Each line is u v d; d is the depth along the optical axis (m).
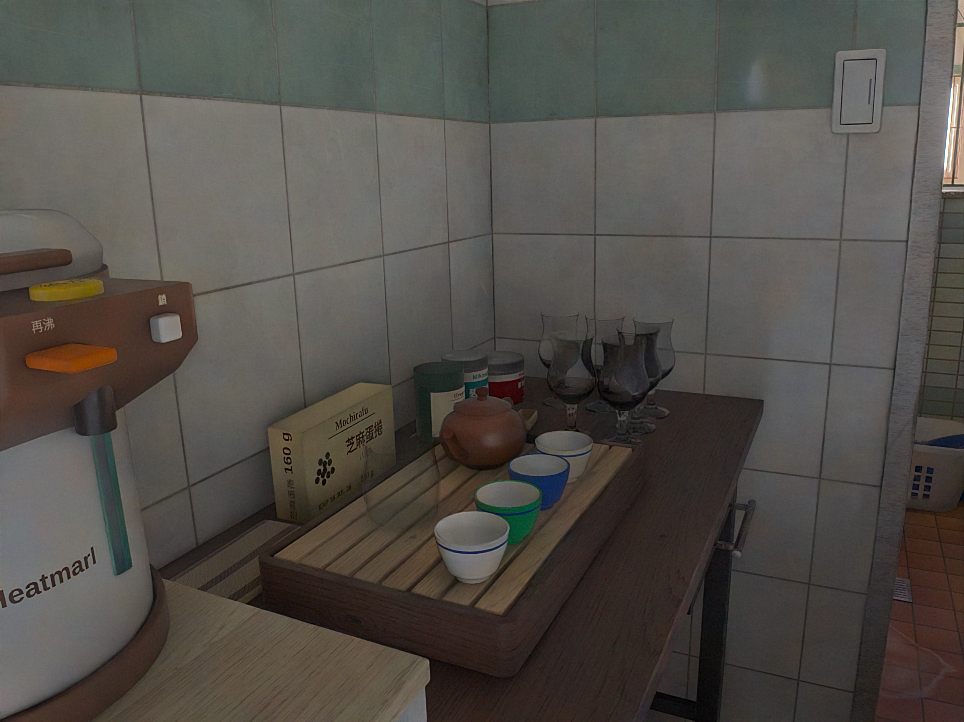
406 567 0.641
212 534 0.833
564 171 1.330
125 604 0.422
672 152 1.241
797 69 1.131
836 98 1.109
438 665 0.592
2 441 0.325
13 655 0.361
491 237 1.417
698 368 1.306
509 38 1.317
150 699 0.410
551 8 1.272
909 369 1.151
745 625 1.376
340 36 0.962
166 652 0.452
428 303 1.225
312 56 0.916
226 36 0.789
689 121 1.218
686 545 0.769
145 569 0.455
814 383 1.227
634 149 1.267
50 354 0.281
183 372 0.778
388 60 1.064
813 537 1.286
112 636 0.411
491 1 1.315
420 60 1.140
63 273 0.371
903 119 1.084
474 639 0.572
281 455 0.831
